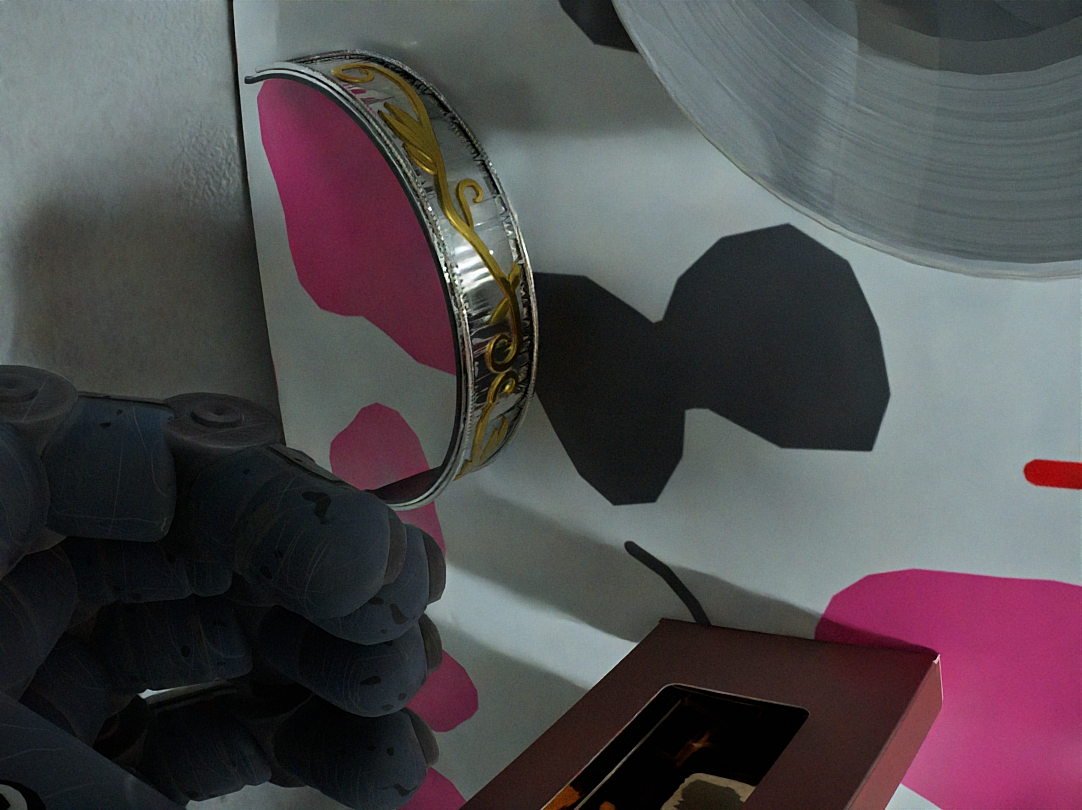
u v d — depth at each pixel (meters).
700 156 0.174
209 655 0.083
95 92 0.248
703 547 0.219
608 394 0.220
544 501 0.255
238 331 0.333
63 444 0.058
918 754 0.196
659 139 0.179
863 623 0.193
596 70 0.181
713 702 0.219
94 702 0.076
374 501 0.062
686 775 0.195
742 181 0.170
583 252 0.206
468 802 0.186
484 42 0.198
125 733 0.084
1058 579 0.154
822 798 0.152
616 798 0.195
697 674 0.208
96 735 0.077
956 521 0.167
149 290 0.294
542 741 0.201
